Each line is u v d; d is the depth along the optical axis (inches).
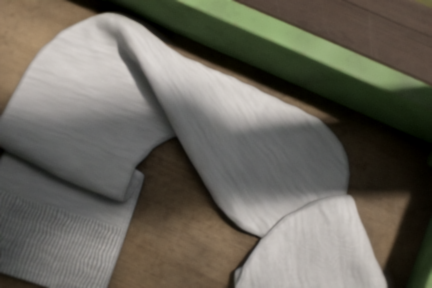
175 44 20.32
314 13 25.87
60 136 18.82
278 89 20.09
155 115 19.51
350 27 25.78
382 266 18.73
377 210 19.19
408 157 19.70
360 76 18.40
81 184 18.47
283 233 18.58
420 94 18.35
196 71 19.90
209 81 19.82
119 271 18.28
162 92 19.06
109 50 20.00
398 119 19.36
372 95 18.82
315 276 18.34
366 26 25.84
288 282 18.15
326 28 25.71
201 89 19.59
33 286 18.03
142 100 19.61
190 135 18.88
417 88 18.40
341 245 18.39
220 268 18.46
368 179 19.44
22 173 18.79
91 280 18.06
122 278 18.23
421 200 19.35
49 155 18.48
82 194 18.72
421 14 26.13
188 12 19.04
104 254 18.28
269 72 20.10
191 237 18.66
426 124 18.96
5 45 20.00
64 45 19.98
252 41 18.98
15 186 18.68
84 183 18.43
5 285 18.00
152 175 19.11
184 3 18.76
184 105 19.10
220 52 20.33
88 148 18.76
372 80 18.39
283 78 20.06
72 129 19.11
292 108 19.80
